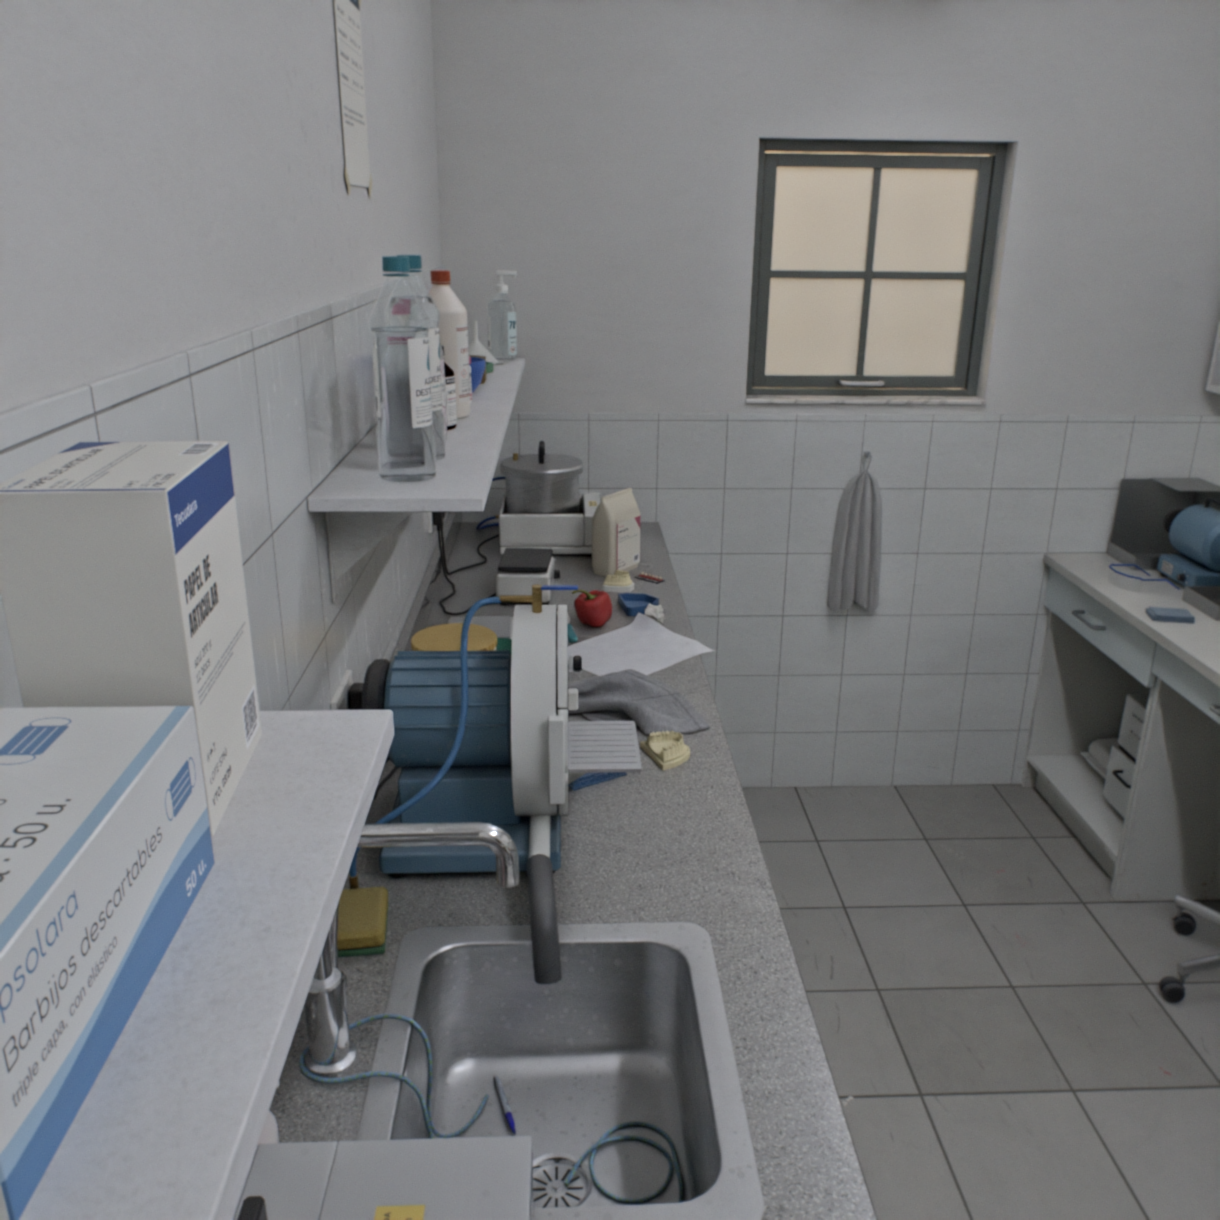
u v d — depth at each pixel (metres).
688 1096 1.233
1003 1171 2.078
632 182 2.843
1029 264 2.964
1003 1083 2.291
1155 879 2.897
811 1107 1.065
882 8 2.729
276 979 0.415
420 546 2.384
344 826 0.521
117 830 0.383
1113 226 2.940
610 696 1.974
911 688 3.387
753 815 3.321
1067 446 3.140
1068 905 2.897
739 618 3.277
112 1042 0.378
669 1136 1.244
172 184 0.910
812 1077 1.103
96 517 0.453
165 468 0.491
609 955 1.315
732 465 3.112
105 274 0.776
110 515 0.453
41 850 0.355
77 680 0.476
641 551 2.869
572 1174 1.206
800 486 3.143
